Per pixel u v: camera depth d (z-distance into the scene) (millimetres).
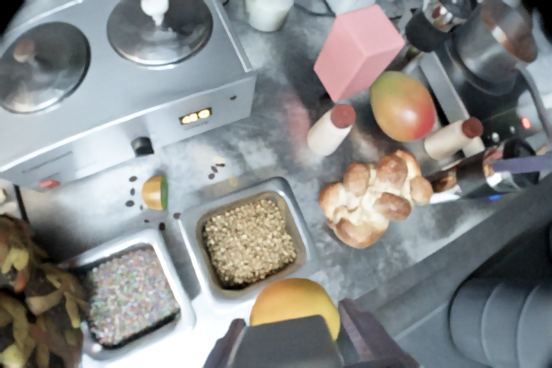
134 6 355
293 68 549
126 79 348
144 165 463
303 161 517
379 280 503
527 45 527
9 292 261
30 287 277
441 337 1453
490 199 584
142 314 392
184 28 362
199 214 403
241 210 457
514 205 1714
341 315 197
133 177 455
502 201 590
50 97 317
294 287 198
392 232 524
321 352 72
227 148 495
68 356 282
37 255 349
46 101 315
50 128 319
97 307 385
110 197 444
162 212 455
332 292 483
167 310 400
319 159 523
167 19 358
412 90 474
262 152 505
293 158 514
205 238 436
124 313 390
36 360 234
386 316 1419
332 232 503
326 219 505
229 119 473
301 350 75
